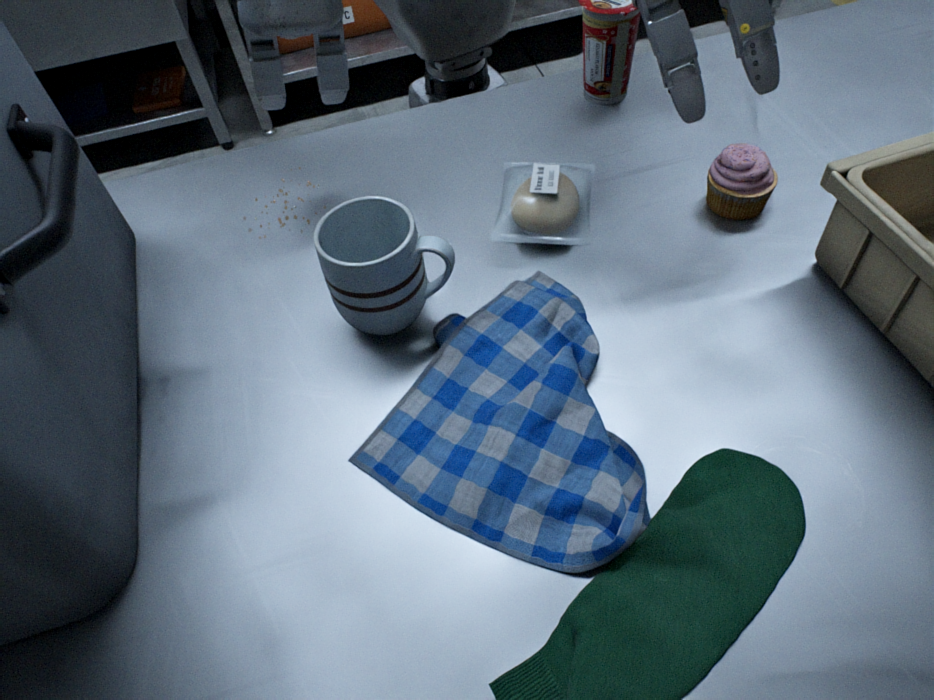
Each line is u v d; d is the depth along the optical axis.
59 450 0.423
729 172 0.624
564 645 0.429
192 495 0.520
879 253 0.522
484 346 0.561
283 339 0.608
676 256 0.630
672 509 0.472
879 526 0.462
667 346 0.569
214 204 0.733
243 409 0.565
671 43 0.517
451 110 0.804
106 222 0.629
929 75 0.768
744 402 0.530
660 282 0.612
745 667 0.416
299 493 0.514
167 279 0.668
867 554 0.451
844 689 0.405
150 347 0.616
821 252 0.585
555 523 0.479
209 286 0.657
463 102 0.812
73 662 0.451
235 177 0.759
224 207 0.729
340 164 0.758
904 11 0.854
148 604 0.471
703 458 0.500
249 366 0.593
